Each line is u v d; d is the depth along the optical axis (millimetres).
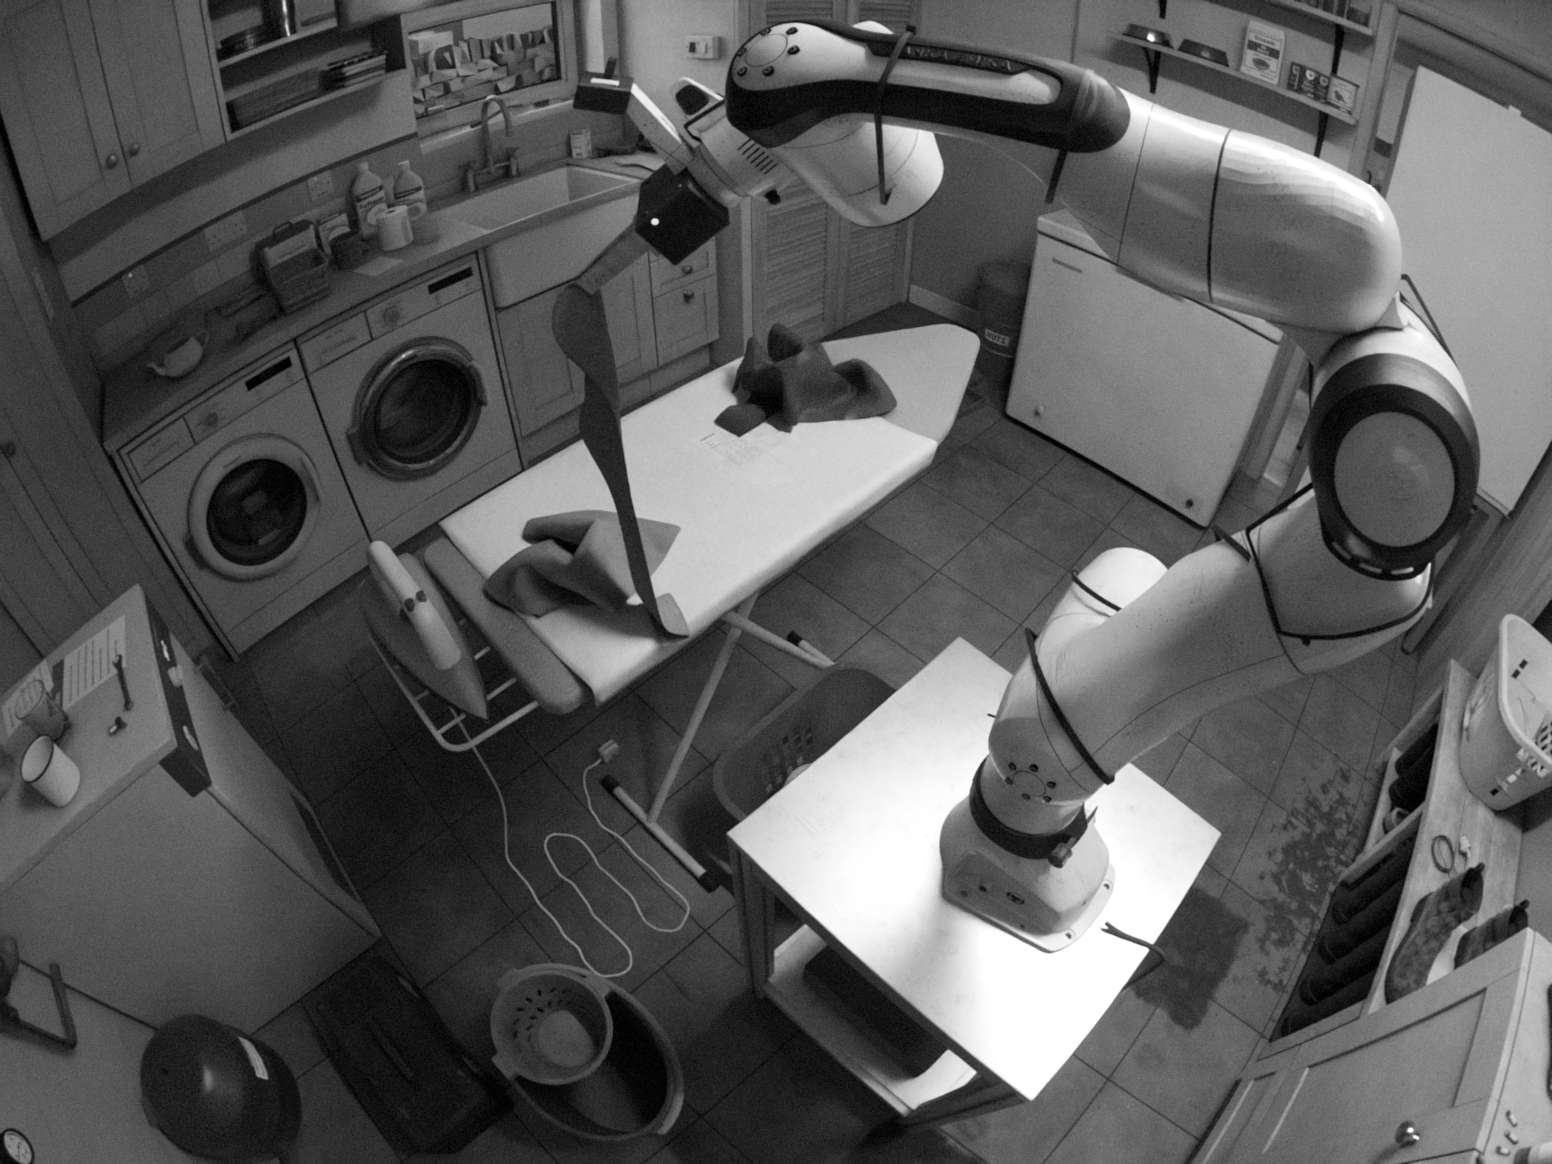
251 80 1427
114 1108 639
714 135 507
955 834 785
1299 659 384
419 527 2326
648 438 1196
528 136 2330
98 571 1447
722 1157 1150
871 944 743
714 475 1130
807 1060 1301
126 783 762
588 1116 1194
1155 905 749
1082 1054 1266
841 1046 1197
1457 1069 492
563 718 1875
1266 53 1548
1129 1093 1186
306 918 1191
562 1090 1229
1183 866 780
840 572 2229
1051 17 2093
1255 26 1510
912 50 335
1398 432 241
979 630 2077
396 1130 1112
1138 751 491
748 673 1979
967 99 323
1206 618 430
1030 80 309
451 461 2292
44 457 1179
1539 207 945
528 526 1035
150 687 866
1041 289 2329
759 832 838
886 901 778
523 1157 1116
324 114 1707
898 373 1341
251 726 1799
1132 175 310
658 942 1481
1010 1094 654
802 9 2046
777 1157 1152
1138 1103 1166
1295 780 1685
